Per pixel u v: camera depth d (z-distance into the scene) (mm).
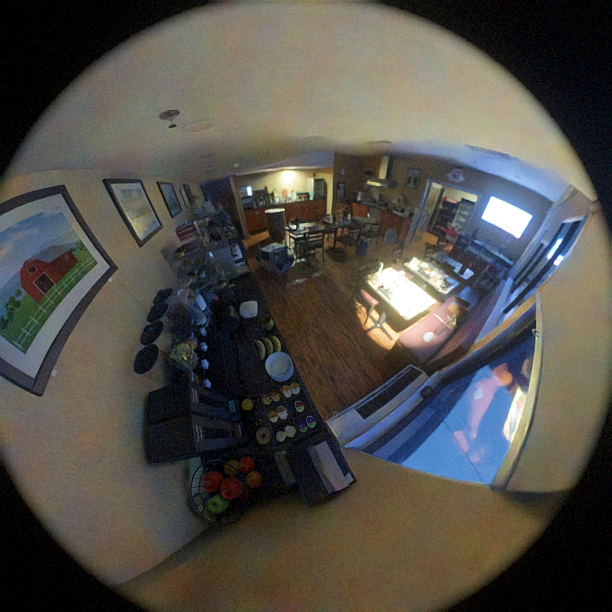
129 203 502
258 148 999
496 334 528
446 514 87
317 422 690
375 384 1593
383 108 286
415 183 2960
